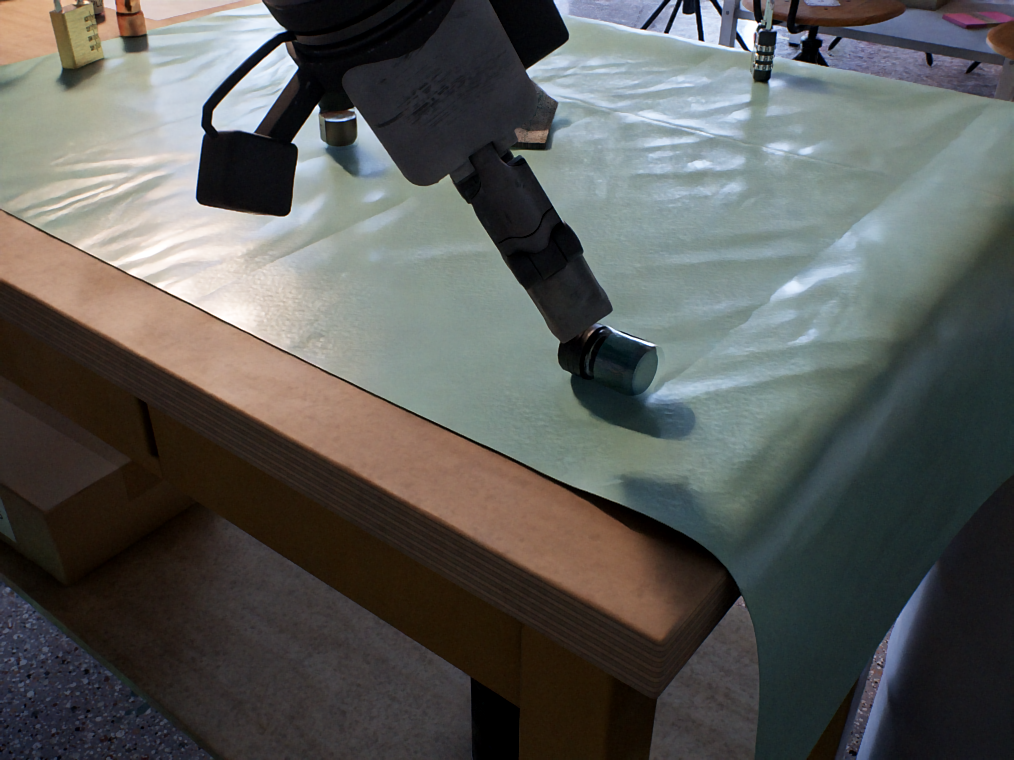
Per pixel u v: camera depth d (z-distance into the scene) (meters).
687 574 0.368
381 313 0.524
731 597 0.387
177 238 0.596
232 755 0.952
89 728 1.333
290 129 0.320
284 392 0.464
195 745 1.312
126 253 0.580
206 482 0.622
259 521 0.601
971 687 0.903
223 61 0.895
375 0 0.292
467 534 0.385
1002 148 0.710
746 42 4.113
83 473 1.127
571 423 0.443
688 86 0.842
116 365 0.508
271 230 0.605
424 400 0.458
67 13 0.849
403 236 0.600
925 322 0.515
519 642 0.485
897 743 1.045
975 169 0.680
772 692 0.399
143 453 0.662
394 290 0.544
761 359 0.480
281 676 1.030
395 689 1.017
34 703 1.366
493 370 0.479
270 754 0.953
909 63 3.879
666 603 0.356
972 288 0.555
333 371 0.477
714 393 0.457
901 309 0.517
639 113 0.782
